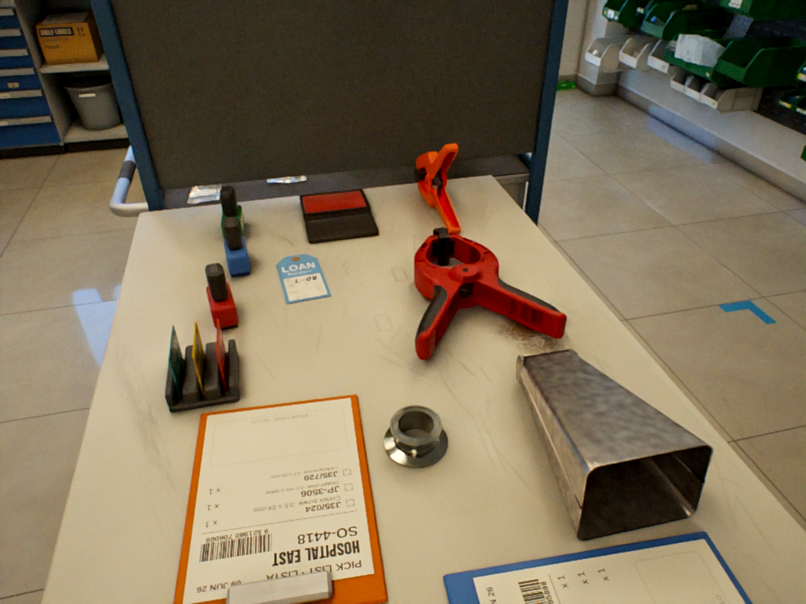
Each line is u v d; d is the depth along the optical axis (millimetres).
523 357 648
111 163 3517
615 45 3995
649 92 4165
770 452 1751
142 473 569
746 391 1956
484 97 1074
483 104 1081
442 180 984
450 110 1073
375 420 623
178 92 949
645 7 3738
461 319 762
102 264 2609
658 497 542
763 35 3169
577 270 2554
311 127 1031
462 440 600
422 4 962
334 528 515
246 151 1027
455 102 1067
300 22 934
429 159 973
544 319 709
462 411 632
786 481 1668
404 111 1054
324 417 620
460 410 634
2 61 3251
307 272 851
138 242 925
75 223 2915
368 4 943
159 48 908
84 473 569
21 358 2105
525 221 975
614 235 2797
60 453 1759
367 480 556
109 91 3605
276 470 565
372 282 832
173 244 919
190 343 726
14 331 2229
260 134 1017
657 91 4080
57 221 2933
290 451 584
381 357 703
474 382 668
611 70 4081
